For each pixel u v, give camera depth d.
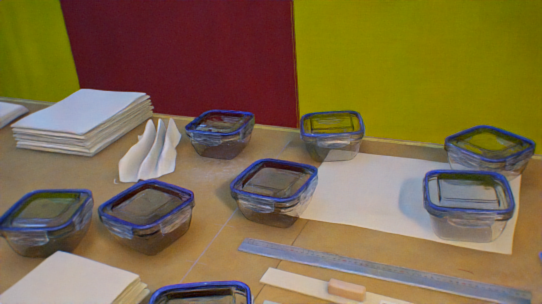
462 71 2.253
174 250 1.029
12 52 3.279
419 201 1.120
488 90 2.225
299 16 2.431
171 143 1.407
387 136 2.522
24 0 3.092
